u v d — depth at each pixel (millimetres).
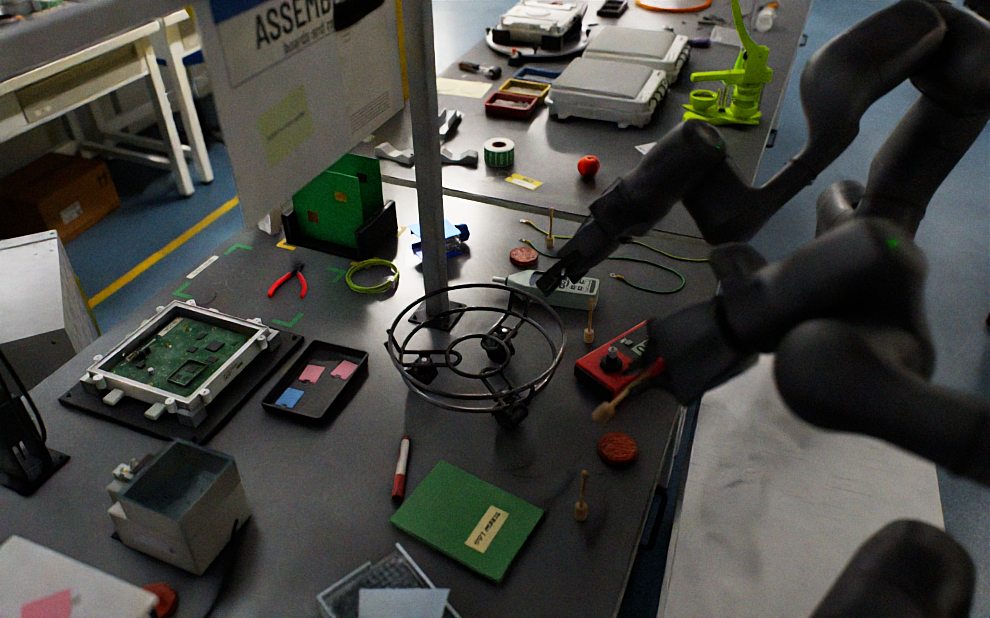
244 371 1542
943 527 1283
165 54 3567
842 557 1238
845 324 689
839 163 4055
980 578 2132
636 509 1276
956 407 625
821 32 5665
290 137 1077
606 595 1154
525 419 1441
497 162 2252
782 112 4578
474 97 2674
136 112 4250
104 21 734
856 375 662
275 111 1034
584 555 1208
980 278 3227
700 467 1385
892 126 4393
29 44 672
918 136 1233
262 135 1021
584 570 1187
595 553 1211
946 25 1105
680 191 1098
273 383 1531
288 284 1800
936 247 3415
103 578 901
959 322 3001
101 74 3233
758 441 1434
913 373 710
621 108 2436
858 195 1375
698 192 1140
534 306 1720
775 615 1160
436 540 1219
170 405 1407
